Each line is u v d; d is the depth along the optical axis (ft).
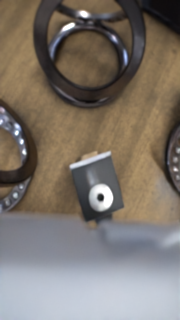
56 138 0.642
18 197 0.605
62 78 0.551
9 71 0.631
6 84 0.629
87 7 0.667
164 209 0.673
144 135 0.673
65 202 0.638
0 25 0.630
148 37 0.687
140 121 0.673
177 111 0.689
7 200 0.594
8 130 0.606
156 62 0.687
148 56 0.685
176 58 0.696
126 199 0.660
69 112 0.649
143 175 0.669
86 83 0.658
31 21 0.643
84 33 0.662
